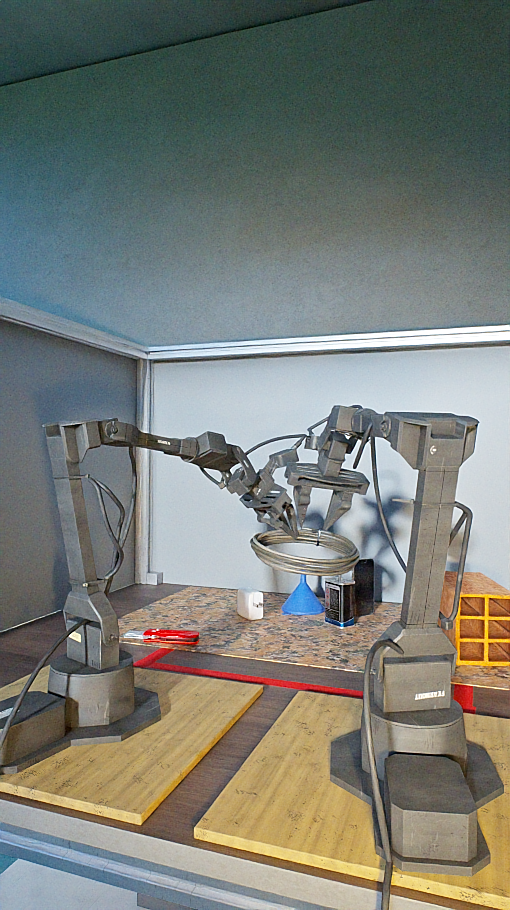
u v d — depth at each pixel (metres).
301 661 1.208
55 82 2.205
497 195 1.722
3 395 1.407
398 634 0.739
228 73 1.989
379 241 1.827
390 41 1.822
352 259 1.852
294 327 1.908
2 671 1.143
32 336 1.499
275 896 0.610
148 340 2.071
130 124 2.104
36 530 1.515
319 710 0.949
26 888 1.337
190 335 2.022
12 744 0.761
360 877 0.585
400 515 1.719
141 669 1.127
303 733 0.868
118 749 0.816
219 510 1.905
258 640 1.346
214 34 2.018
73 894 1.320
